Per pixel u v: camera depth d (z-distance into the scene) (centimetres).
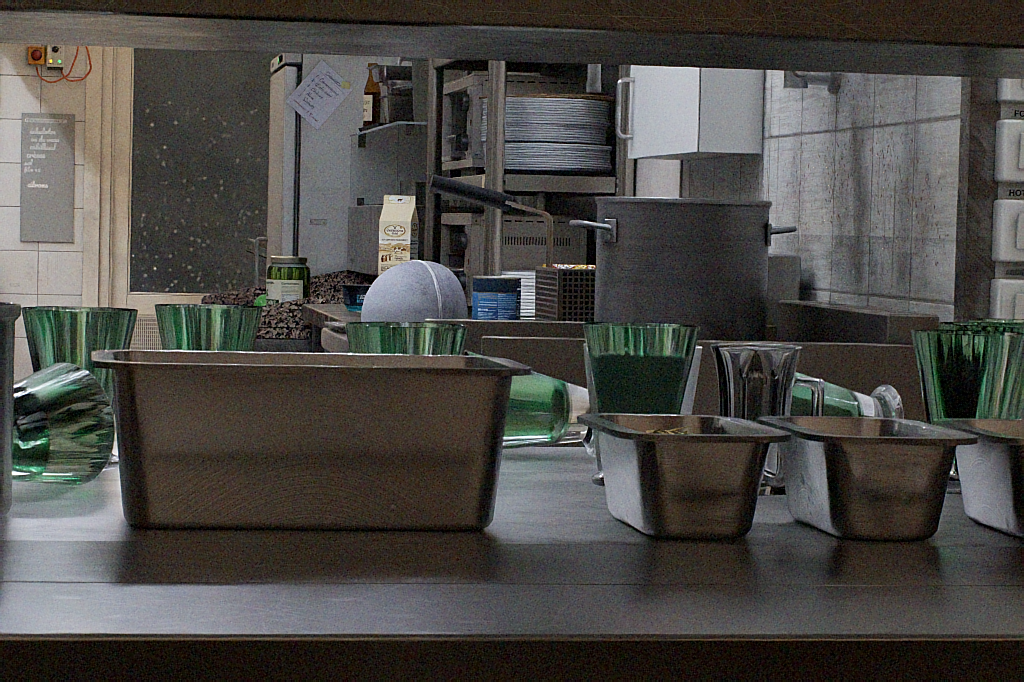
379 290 458.8
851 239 405.0
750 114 458.4
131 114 1166.3
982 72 181.1
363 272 744.9
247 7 149.9
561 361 348.6
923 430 168.2
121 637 116.3
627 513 164.0
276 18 150.4
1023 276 353.6
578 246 598.5
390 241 588.5
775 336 413.5
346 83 791.9
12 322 159.9
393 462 159.1
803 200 432.3
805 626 123.7
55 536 153.3
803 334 397.8
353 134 778.3
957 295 355.1
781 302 411.0
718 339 384.5
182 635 116.8
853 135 404.8
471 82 596.0
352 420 158.4
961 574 144.2
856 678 121.5
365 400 158.3
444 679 118.5
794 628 123.0
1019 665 122.7
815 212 425.1
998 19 156.8
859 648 121.4
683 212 382.7
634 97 509.5
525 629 120.6
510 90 594.9
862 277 399.0
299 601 127.6
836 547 155.1
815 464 163.6
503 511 172.8
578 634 119.6
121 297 1169.2
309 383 157.7
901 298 379.9
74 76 1159.1
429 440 159.3
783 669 120.9
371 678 118.0
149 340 1172.9
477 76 593.5
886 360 355.5
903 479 160.1
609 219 388.9
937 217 364.5
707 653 120.3
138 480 157.3
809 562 147.7
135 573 136.1
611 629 121.3
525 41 162.0
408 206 590.3
